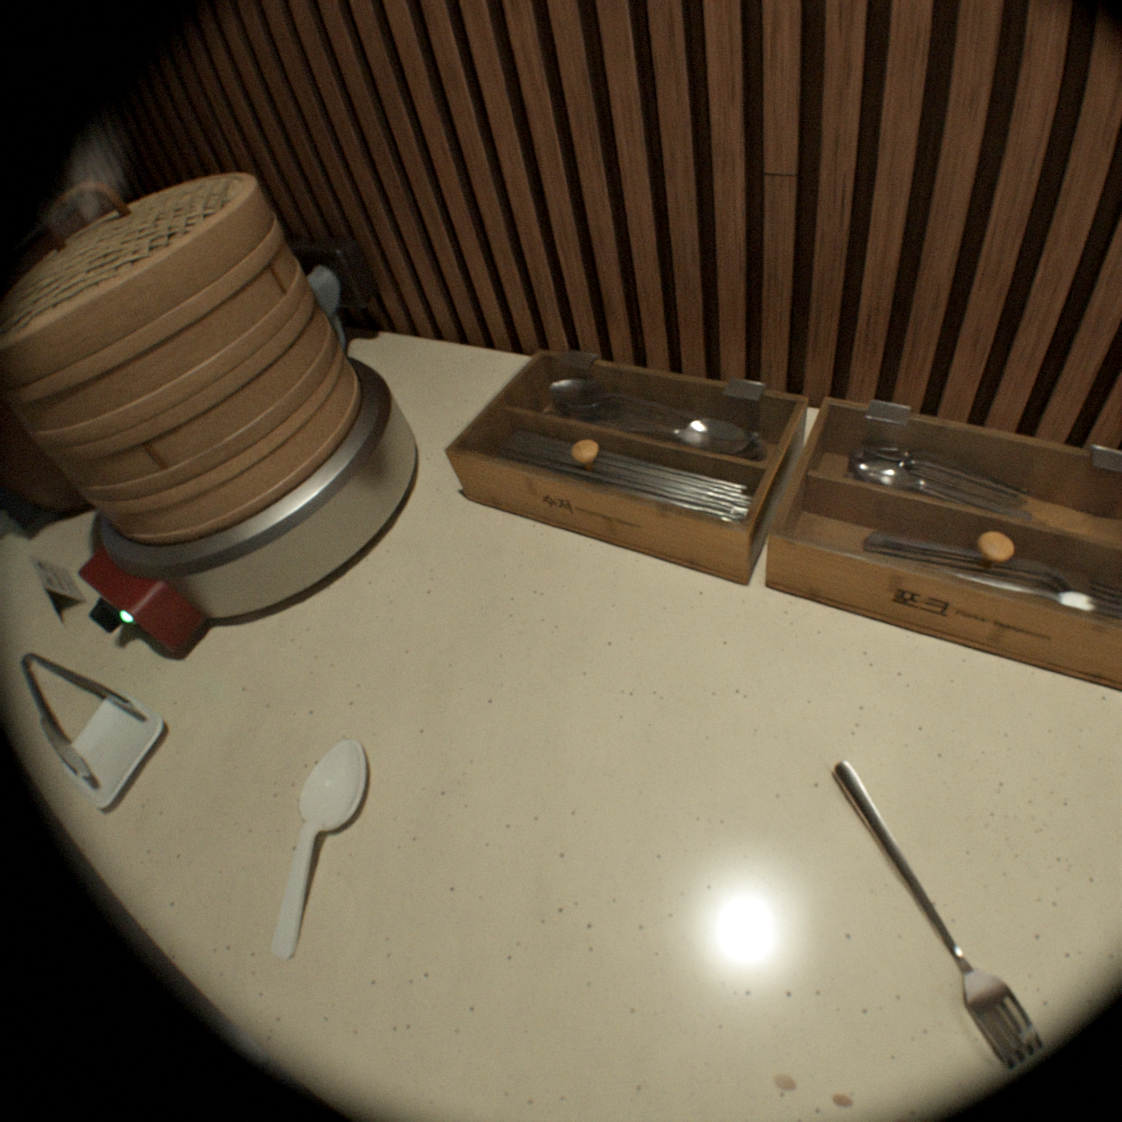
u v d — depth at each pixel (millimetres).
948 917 296
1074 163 350
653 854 341
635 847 345
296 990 302
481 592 487
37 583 563
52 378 321
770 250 495
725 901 319
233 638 484
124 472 384
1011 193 382
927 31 335
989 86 342
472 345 755
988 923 291
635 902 324
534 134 507
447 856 352
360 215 671
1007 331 468
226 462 415
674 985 293
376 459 512
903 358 512
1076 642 350
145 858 359
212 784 396
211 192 396
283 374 431
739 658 419
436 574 505
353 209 667
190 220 362
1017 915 290
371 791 384
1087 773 333
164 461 389
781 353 565
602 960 305
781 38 376
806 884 319
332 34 505
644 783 370
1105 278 390
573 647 442
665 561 485
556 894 331
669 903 322
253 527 444
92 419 350
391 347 778
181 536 435
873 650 410
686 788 364
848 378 553
